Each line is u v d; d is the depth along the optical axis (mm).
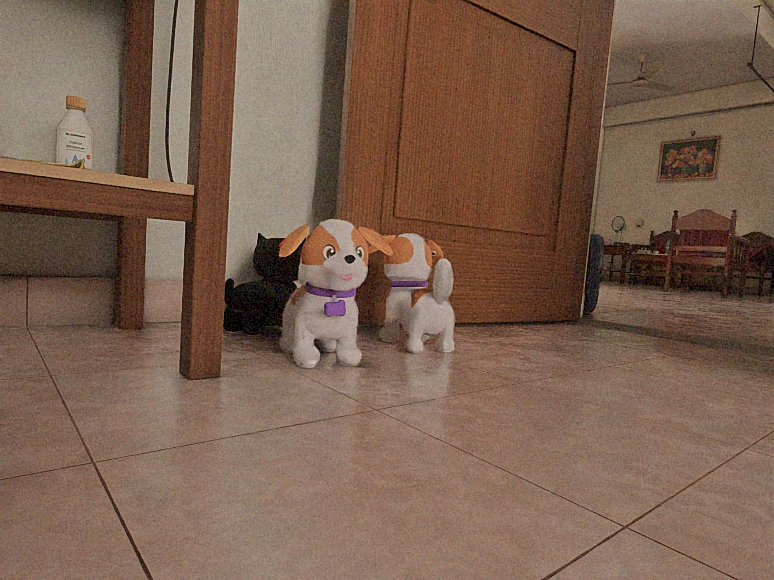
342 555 314
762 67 6585
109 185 597
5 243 925
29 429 472
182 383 658
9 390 579
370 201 1218
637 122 8348
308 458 455
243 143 1193
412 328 977
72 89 964
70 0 947
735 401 788
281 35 1223
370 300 1250
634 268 7211
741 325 2105
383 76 1199
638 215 8340
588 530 367
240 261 1221
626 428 611
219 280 682
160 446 456
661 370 994
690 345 1383
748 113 7161
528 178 1524
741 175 7222
